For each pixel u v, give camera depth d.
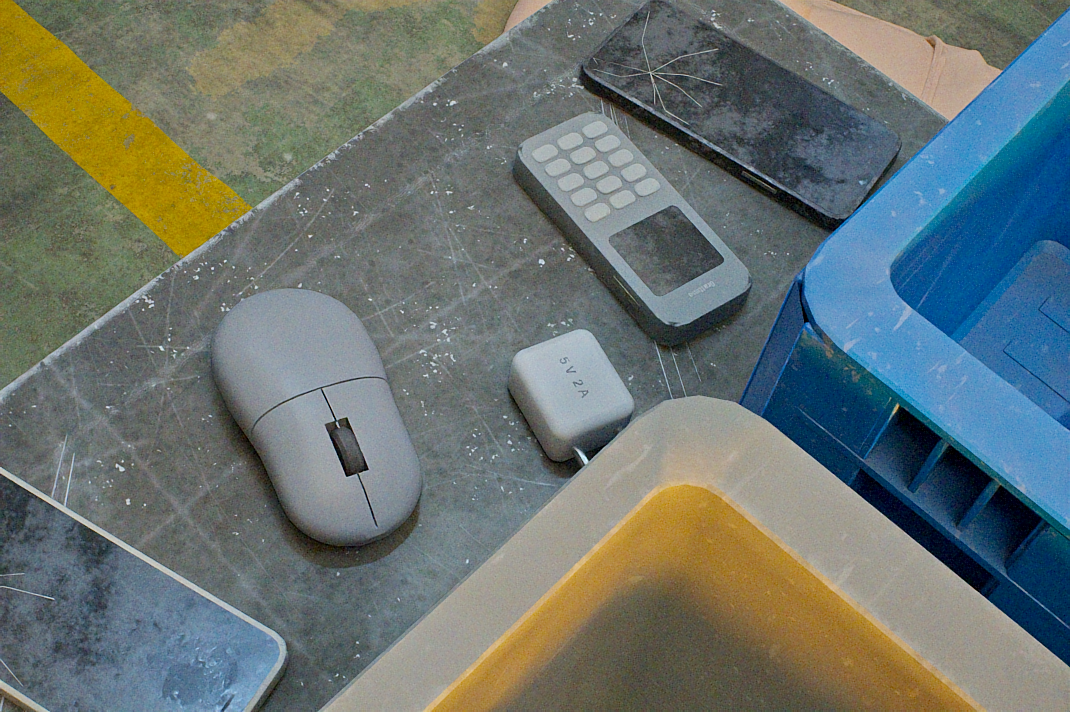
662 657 0.412
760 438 0.349
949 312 0.565
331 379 0.559
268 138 1.703
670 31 0.720
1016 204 0.518
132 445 0.575
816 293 0.375
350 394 0.558
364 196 0.655
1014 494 0.353
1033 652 0.327
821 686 0.360
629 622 0.407
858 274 0.380
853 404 0.378
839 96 0.723
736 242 0.665
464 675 0.310
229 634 0.528
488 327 0.625
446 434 0.594
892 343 0.369
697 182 0.681
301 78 1.759
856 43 1.785
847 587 0.331
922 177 0.401
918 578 0.334
